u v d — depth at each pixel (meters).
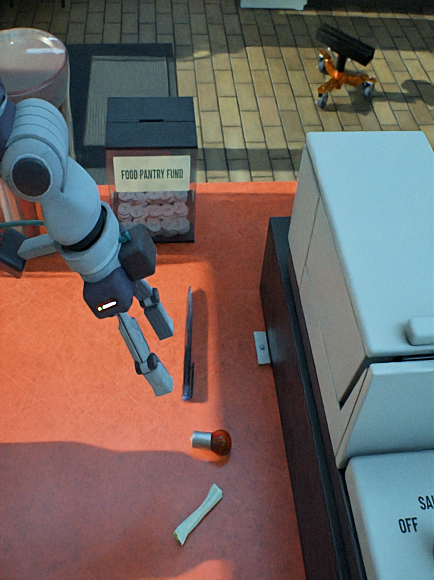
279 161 2.408
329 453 0.464
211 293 0.717
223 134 2.495
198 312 0.698
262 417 0.618
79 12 3.067
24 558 0.516
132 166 0.678
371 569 0.386
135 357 0.435
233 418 0.615
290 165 2.397
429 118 2.677
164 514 0.548
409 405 0.395
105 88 2.635
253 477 0.576
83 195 0.359
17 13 3.020
